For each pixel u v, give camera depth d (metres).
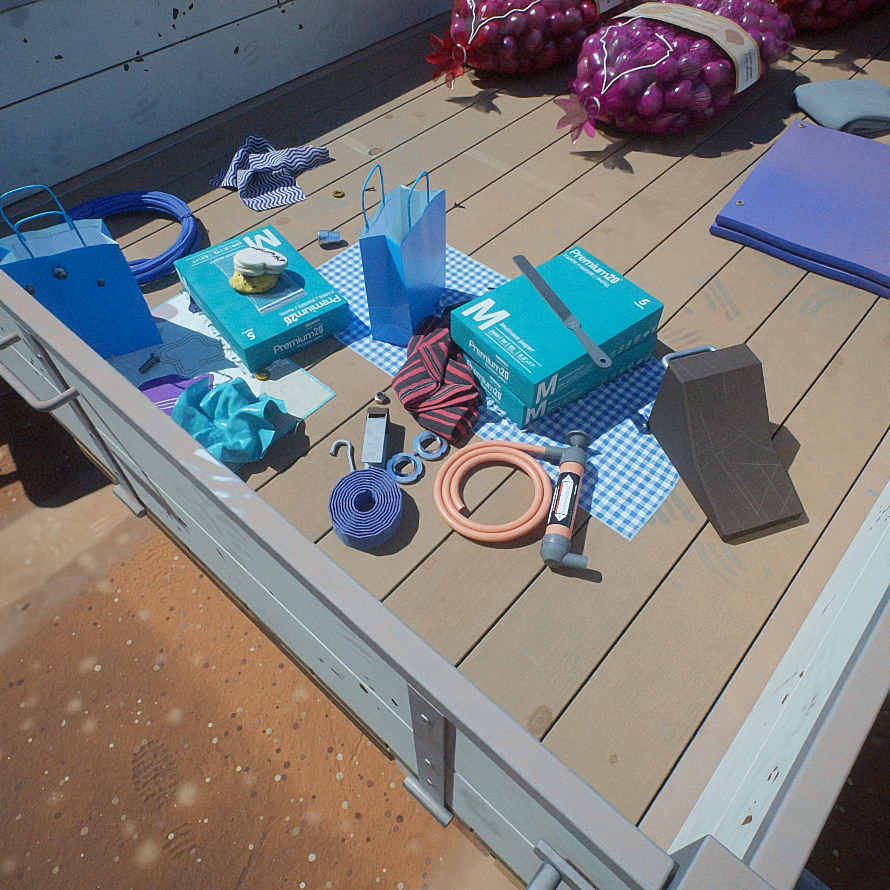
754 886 0.420
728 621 0.947
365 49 2.052
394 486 1.038
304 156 1.634
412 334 1.247
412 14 2.117
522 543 1.020
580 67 1.724
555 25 1.815
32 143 1.504
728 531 1.009
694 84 1.603
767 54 1.760
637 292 1.188
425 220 1.180
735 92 1.670
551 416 1.168
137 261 1.363
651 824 0.794
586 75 1.724
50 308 1.140
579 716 0.868
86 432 1.009
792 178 1.535
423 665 0.522
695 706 0.876
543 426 1.158
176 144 1.710
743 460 1.050
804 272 1.418
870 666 0.525
